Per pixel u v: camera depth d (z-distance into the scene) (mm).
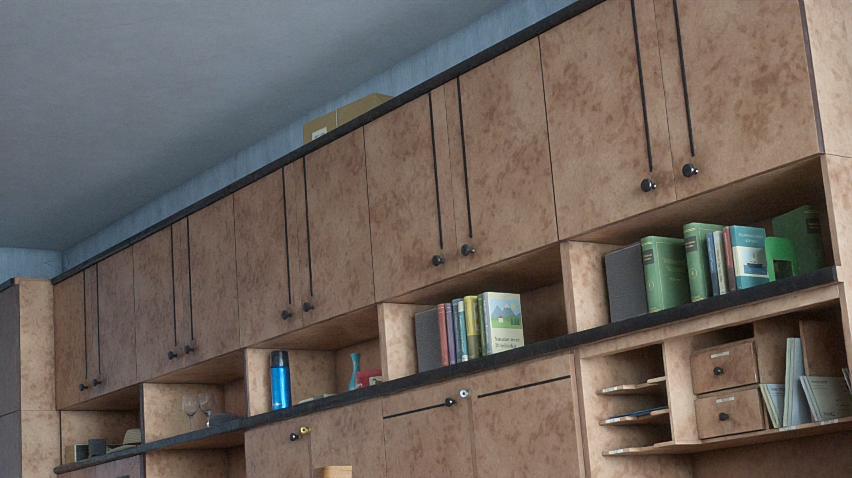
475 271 4265
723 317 3463
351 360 5464
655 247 3730
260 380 5347
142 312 6054
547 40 4036
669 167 3616
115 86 5415
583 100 3896
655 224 3829
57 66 5163
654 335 3646
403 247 4536
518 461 4011
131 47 5037
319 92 5661
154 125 5909
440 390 4327
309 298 4973
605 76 3831
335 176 4891
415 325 4639
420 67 5273
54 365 6803
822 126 3263
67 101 5539
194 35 4972
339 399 4748
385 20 4971
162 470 6012
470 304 4333
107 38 4938
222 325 5471
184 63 5232
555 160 3973
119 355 6212
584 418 3835
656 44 3684
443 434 4299
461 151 4325
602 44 3850
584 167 3874
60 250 7931
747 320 3420
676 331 3585
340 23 4967
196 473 6100
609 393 3876
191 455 6105
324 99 5749
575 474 3818
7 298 6850
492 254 4169
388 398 4545
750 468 3852
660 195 3635
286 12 4833
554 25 4010
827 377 3469
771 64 3369
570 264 3923
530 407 3986
